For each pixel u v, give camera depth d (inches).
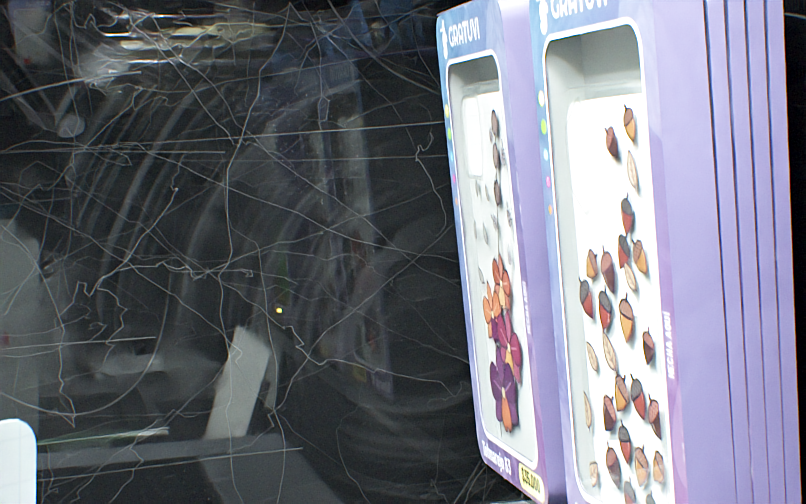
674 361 19.44
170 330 31.50
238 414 31.94
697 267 19.30
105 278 31.13
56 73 30.61
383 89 32.11
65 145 30.76
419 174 32.41
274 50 31.54
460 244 28.71
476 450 33.15
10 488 13.87
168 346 31.51
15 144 30.54
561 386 23.71
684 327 19.32
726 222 19.35
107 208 31.03
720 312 19.43
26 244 30.73
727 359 19.54
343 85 31.91
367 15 31.92
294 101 31.71
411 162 32.36
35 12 30.44
